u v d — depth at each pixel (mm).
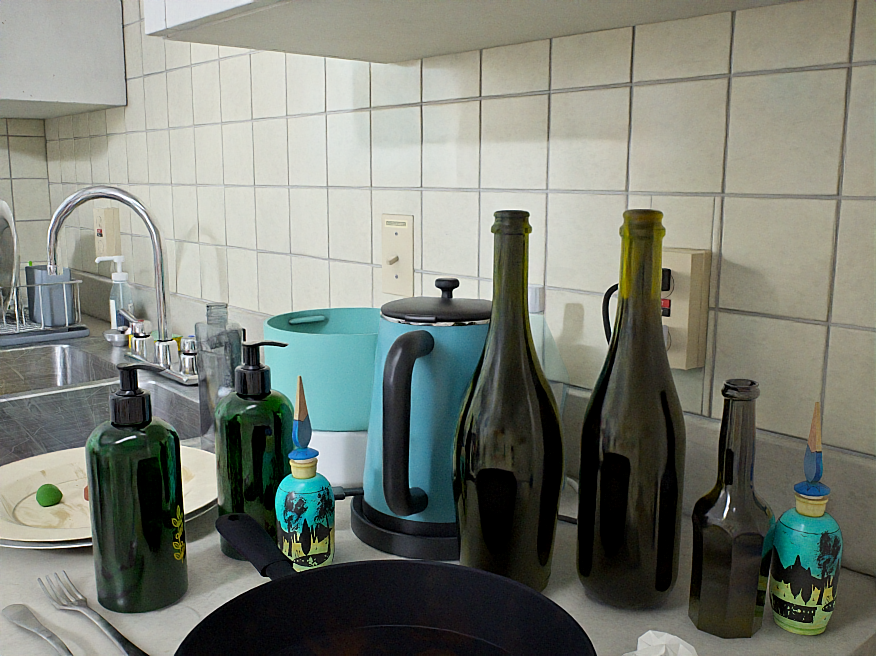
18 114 2052
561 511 870
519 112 988
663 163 853
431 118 1103
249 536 676
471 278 1085
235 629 576
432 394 750
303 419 701
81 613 661
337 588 632
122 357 1595
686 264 810
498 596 614
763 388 800
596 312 939
